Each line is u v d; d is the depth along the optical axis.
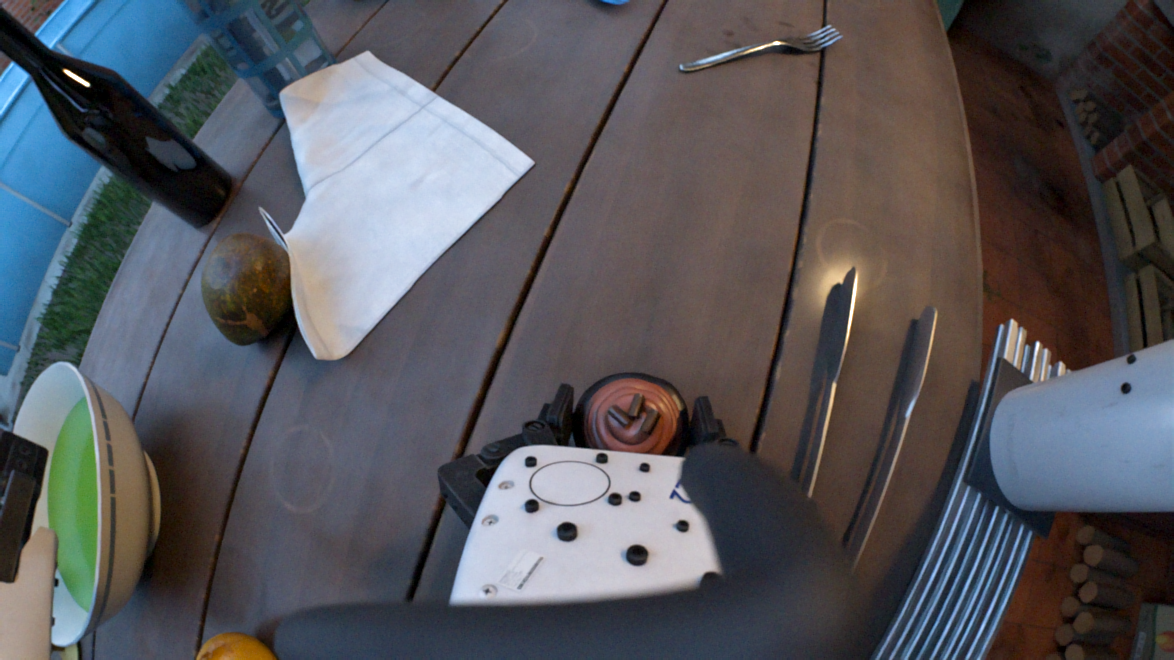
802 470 0.257
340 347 0.289
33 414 0.211
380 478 0.269
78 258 1.317
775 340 0.281
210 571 0.258
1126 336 0.942
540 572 0.104
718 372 0.275
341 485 0.269
